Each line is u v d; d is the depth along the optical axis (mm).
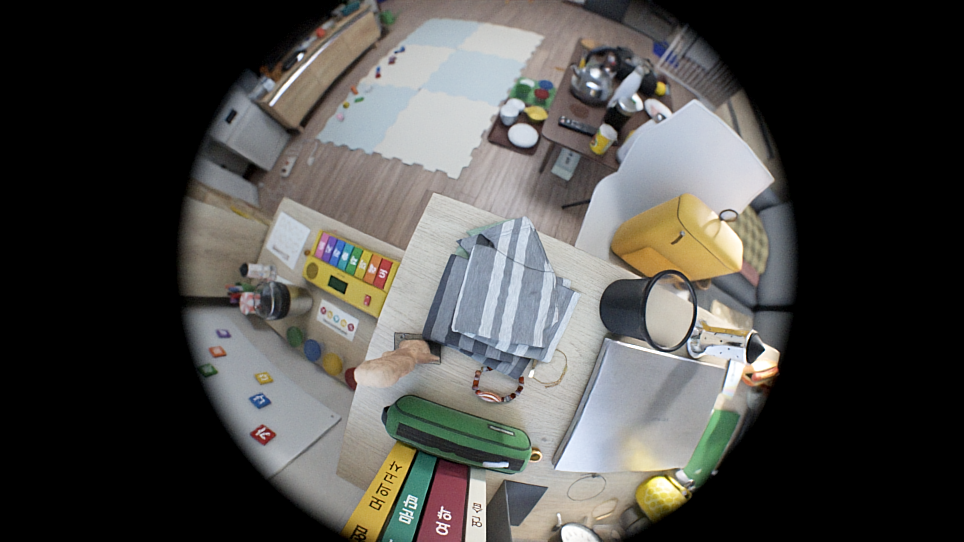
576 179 1095
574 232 1051
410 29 1339
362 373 153
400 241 1034
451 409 250
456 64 1221
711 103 1231
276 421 264
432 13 1395
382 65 1233
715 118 272
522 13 1401
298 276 546
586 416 238
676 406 236
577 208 1070
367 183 1080
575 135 770
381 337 271
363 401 255
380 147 1105
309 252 550
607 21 1452
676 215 322
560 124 766
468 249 276
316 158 1111
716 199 427
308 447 264
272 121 922
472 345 253
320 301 537
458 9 1407
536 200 1072
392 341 270
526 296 257
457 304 251
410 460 195
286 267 549
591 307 280
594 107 800
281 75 746
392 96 1170
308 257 515
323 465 249
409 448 215
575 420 246
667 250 397
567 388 263
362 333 527
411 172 1089
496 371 267
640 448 226
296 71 806
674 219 327
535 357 257
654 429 231
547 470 242
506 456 200
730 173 344
